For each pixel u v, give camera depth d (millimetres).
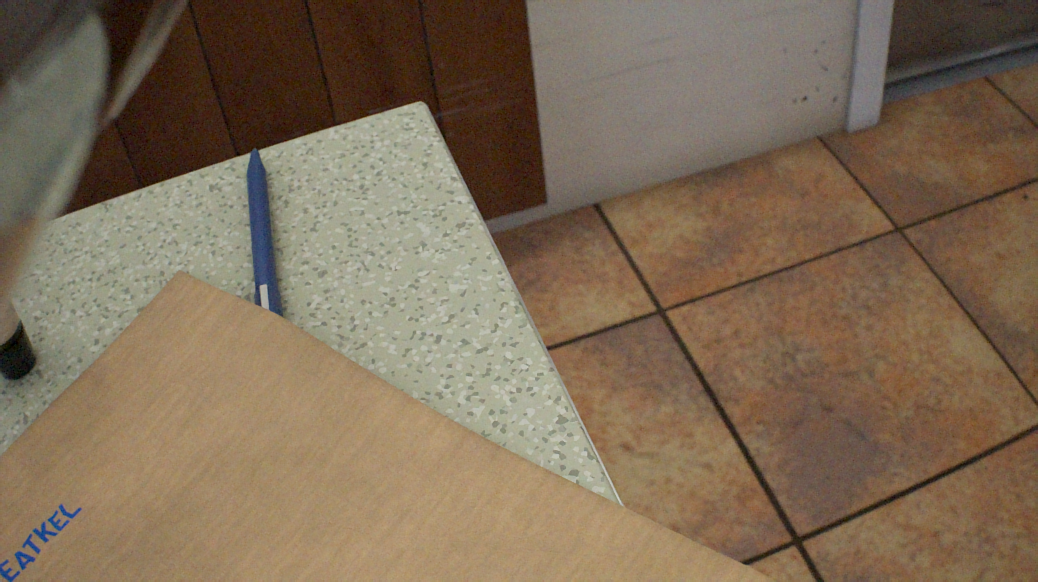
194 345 405
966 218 1687
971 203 1714
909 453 1380
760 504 1356
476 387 389
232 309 411
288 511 353
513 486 353
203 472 366
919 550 1272
